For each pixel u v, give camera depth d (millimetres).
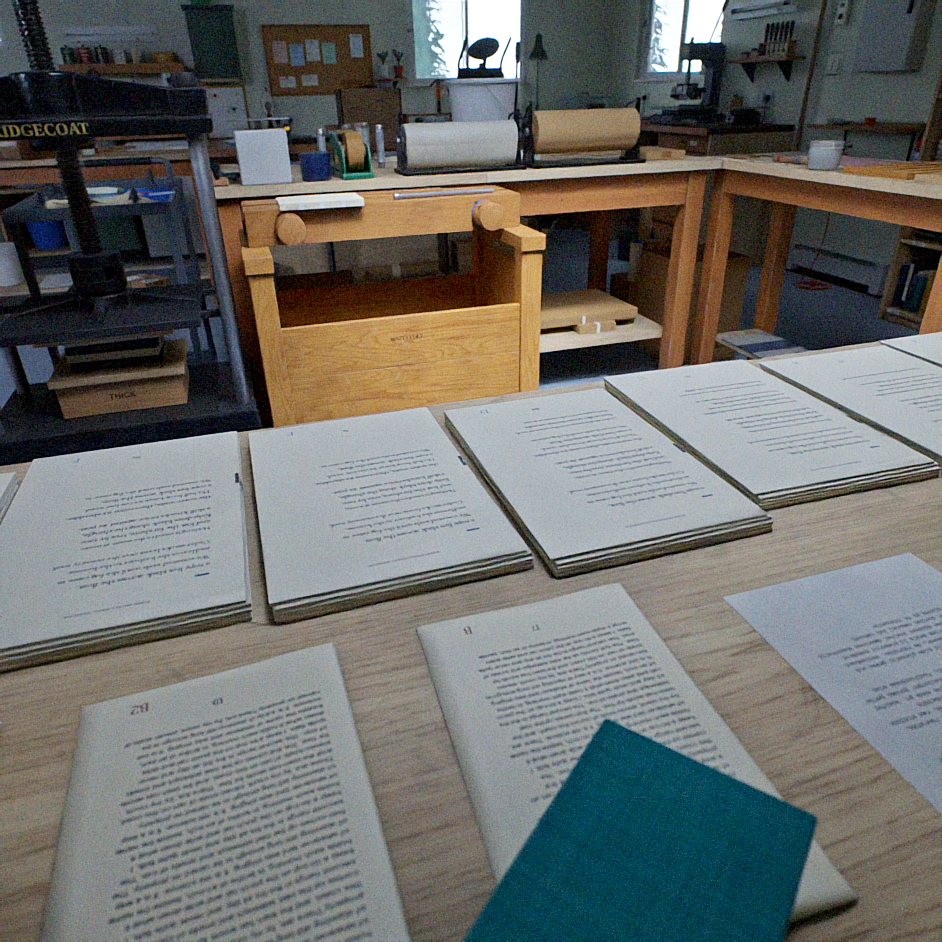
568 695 318
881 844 255
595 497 454
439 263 4523
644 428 544
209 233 1678
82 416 1832
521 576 399
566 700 316
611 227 5811
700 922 187
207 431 1837
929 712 307
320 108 5968
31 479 493
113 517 446
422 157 2307
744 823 211
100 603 370
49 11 5164
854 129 3861
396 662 341
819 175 2157
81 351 1796
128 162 2749
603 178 2501
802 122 4447
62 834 264
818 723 303
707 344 2949
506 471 488
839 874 243
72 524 440
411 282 2328
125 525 437
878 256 4104
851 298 4146
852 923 231
